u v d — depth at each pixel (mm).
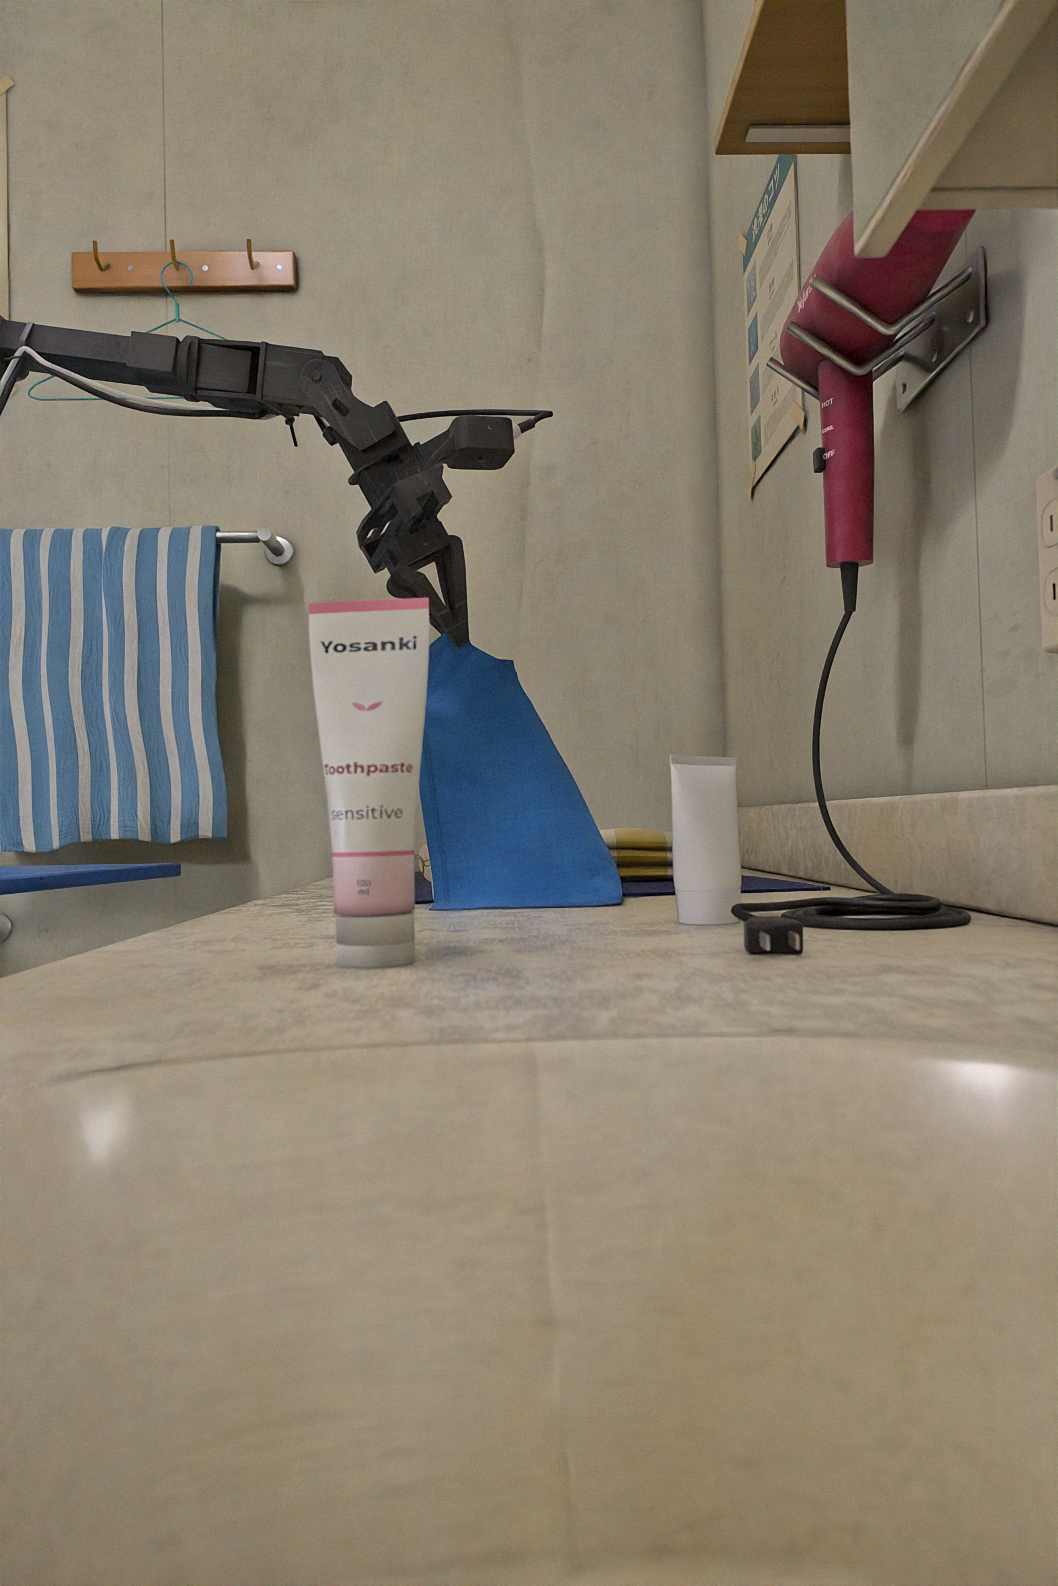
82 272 1371
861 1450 248
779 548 1099
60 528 1376
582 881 757
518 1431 253
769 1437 252
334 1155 270
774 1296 261
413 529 747
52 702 1272
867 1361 253
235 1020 329
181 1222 254
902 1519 241
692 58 1419
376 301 1397
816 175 945
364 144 1403
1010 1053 262
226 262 1377
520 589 1392
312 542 1385
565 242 1407
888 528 792
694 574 1399
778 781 1126
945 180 415
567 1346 259
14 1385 221
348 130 1403
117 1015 343
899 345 685
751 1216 268
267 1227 261
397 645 461
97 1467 229
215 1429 243
